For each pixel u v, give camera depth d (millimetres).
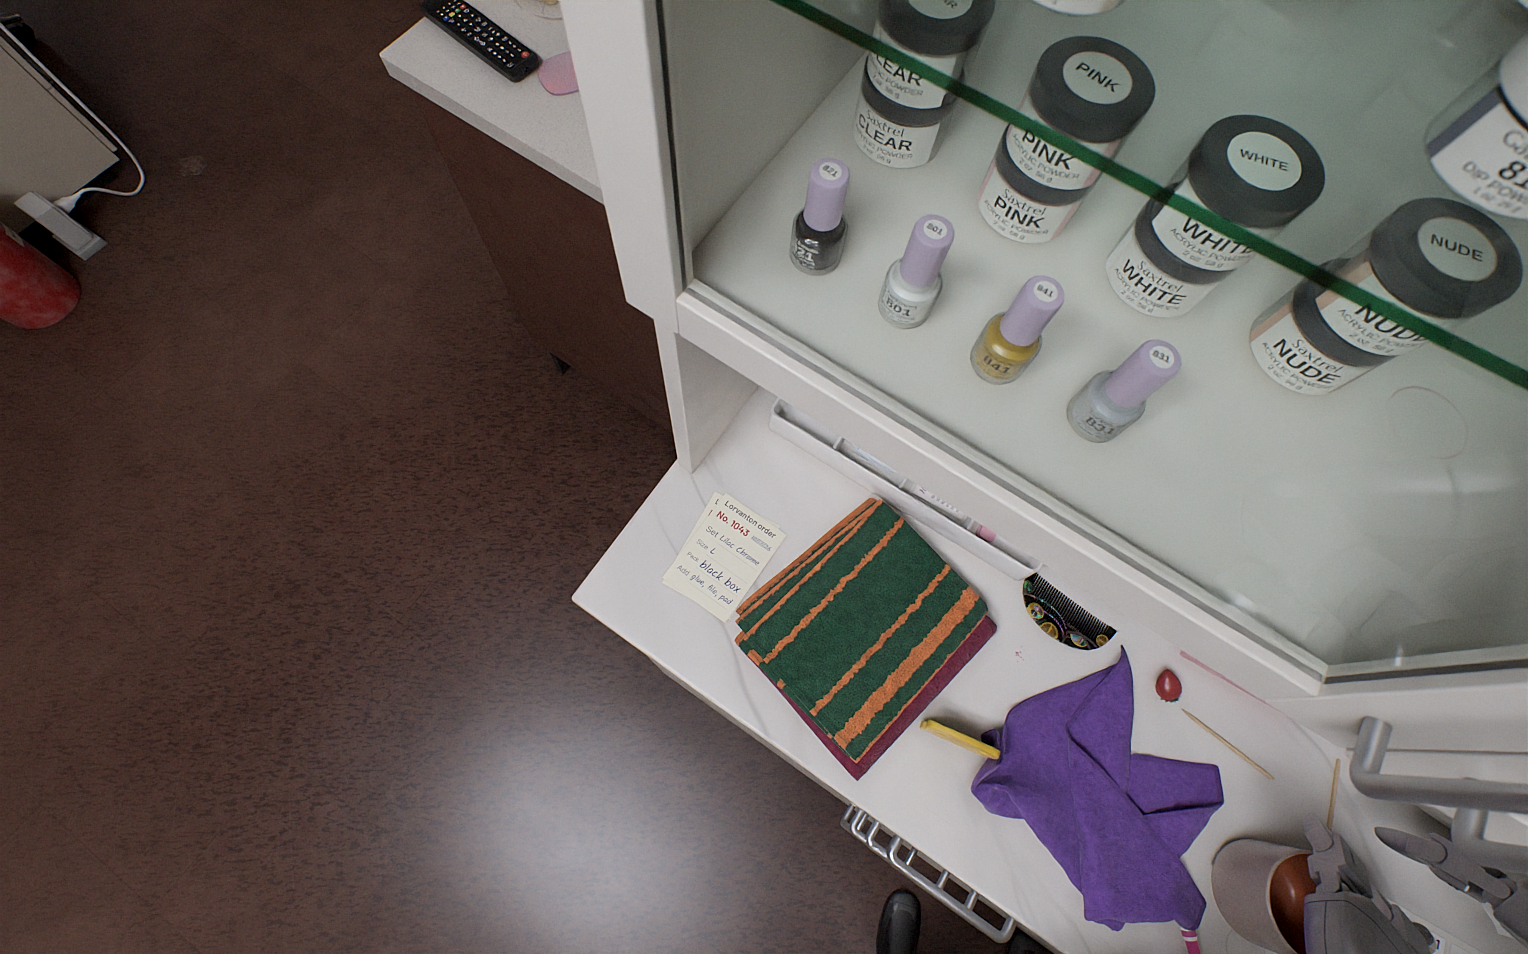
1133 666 723
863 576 715
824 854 1435
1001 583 748
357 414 1732
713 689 696
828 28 448
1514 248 355
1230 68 407
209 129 2025
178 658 1509
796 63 436
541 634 1566
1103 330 448
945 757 683
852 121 501
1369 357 392
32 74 1676
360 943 1342
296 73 2117
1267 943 594
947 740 670
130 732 1454
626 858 1415
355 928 1350
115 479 1644
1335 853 534
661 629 714
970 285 455
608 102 301
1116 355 442
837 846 1441
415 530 1635
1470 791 273
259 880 1371
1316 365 412
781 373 408
